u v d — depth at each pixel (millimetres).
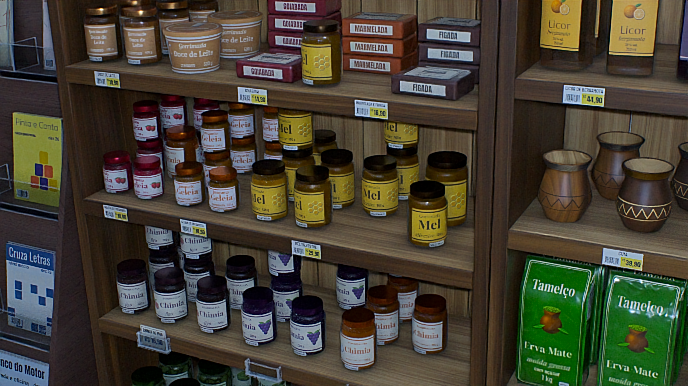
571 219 1556
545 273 1615
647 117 1723
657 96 1358
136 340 2045
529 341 1642
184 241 2080
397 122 1853
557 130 1761
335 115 2030
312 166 1799
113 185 1981
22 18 2327
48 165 2281
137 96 2093
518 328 1650
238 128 2051
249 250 2270
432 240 1683
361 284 2061
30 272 2323
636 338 1541
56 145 2258
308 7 1758
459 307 2049
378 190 1811
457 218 1769
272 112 2005
